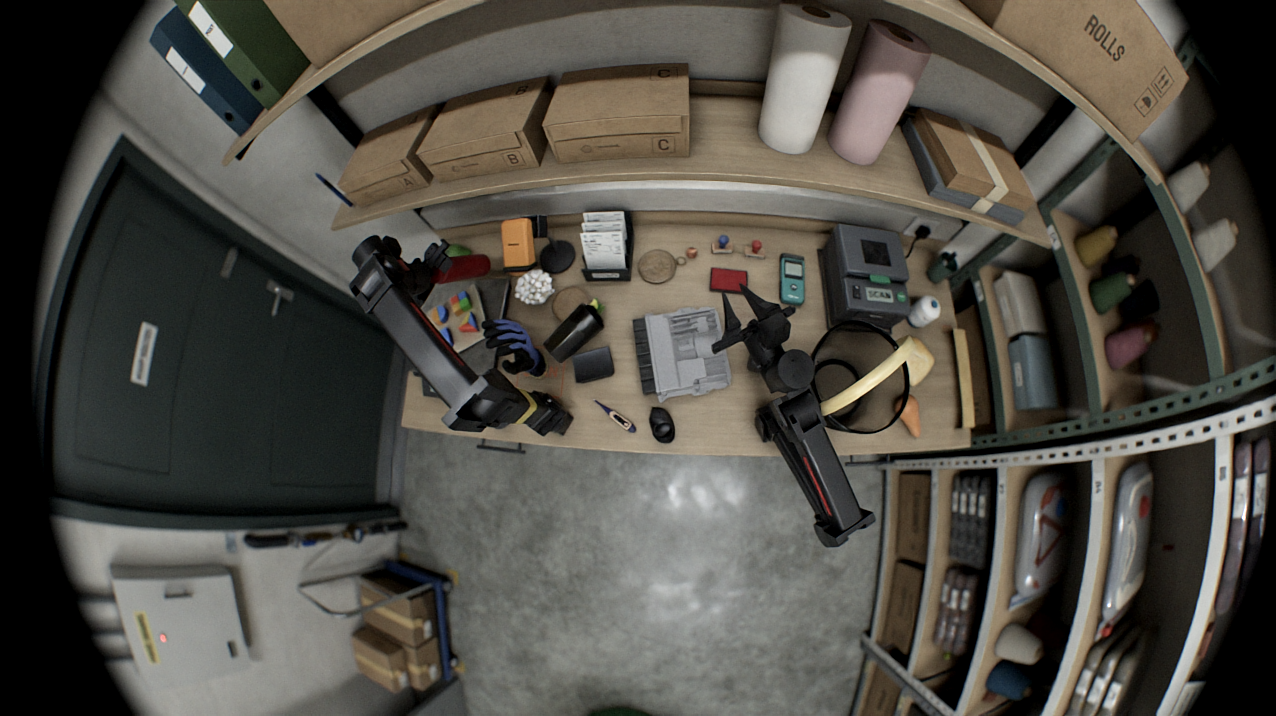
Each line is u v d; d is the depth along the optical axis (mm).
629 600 1534
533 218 806
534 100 464
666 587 1543
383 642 1112
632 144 490
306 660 727
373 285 387
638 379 882
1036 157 450
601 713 1313
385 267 398
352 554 1264
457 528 1663
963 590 851
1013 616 597
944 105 454
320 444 1229
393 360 1813
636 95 446
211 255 569
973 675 573
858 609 1424
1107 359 421
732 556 1562
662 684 1397
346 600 1131
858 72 355
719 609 1496
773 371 550
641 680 1409
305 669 695
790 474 1641
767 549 1557
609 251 878
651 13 406
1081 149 341
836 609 1439
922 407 811
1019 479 720
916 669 887
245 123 208
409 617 1197
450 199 548
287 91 215
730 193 801
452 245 948
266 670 480
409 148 470
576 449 1739
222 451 654
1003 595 629
